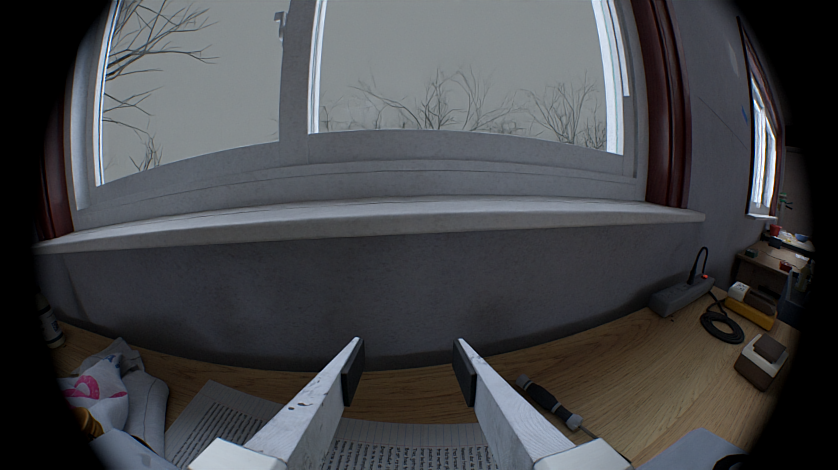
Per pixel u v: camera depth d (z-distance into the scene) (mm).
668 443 119
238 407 200
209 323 277
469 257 312
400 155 325
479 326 347
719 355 190
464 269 316
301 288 287
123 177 258
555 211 239
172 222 211
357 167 312
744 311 233
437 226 221
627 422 169
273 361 310
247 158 318
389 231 215
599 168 381
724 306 296
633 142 381
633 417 171
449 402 246
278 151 326
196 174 304
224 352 293
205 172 307
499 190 353
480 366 71
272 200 303
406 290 311
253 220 199
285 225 198
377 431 206
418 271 306
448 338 343
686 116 299
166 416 144
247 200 296
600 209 259
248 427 179
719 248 507
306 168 301
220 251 255
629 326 335
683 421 132
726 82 324
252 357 303
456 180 339
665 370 217
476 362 75
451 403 245
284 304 289
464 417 224
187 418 156
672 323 309
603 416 188
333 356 322
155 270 238
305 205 273
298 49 257
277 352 307
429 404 244
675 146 320
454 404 243
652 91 331
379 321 317
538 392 229
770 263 419
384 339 326
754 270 487
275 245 267
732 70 317
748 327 204
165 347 271
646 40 292
